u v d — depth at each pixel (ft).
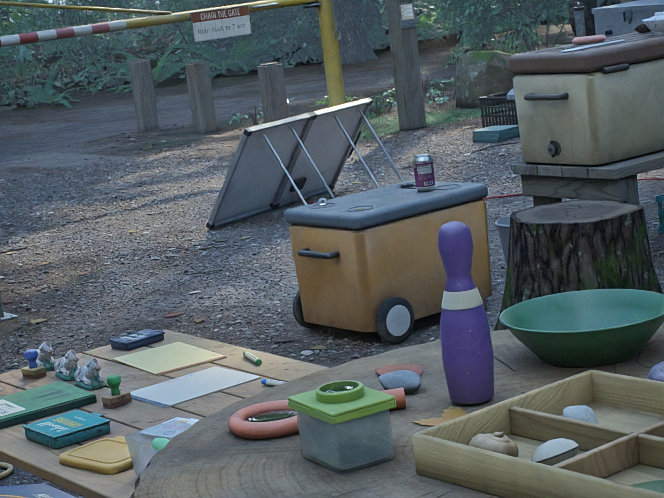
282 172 26.456
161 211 28.362
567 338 5.783
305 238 17.109
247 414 5.691
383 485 4.887
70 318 20.027
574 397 5.339
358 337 17.200
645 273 14.745
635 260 14.627
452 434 5.008
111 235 26.262
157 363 9.809
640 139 18.613
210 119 41.341
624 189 18.172
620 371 5.812
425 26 71.492
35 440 8.444
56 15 67.655
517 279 14.678
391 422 5.529
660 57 18.727
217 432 5.666
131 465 7.793
